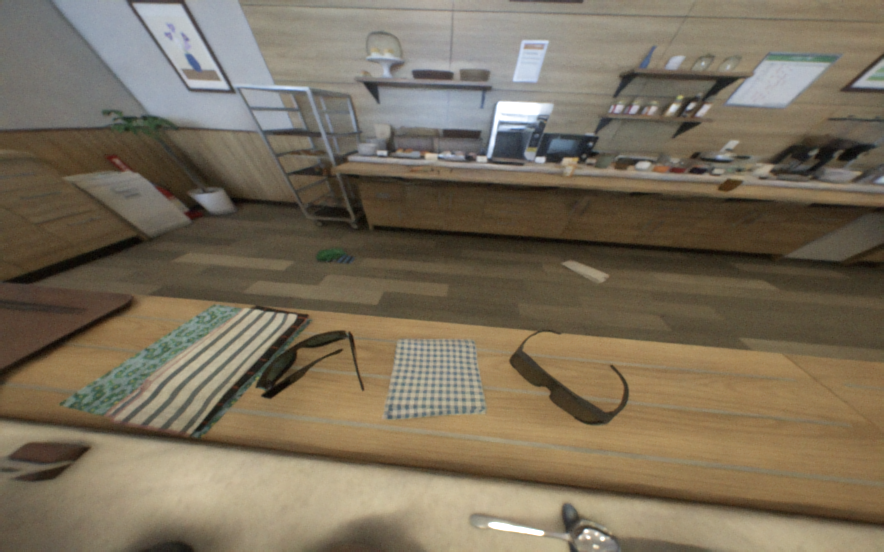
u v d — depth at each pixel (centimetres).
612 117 159.0
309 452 27.5
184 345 38.9
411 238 214.0
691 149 184.9
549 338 43.5
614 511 21.5
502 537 19.8
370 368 36.9
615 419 32.0
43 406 30.5
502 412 32.2
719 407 34.0
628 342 43.5
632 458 28.3
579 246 214.4
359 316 46.2
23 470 20.0
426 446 28.5
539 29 139.9
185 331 41.3
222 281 150.3
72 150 166.1
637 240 200.9
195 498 21.0
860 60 137.9
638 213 179.0
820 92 150.9
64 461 22.1
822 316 145.7
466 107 176.1
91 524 19.5
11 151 127.7
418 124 188.8
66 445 23.2
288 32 151.5
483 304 142.1
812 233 178.9
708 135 176.1
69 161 165.5
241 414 30.6
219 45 160.1
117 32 159.6
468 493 22.1
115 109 183.0
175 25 153.1
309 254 182.9
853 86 146.4
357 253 187.2
